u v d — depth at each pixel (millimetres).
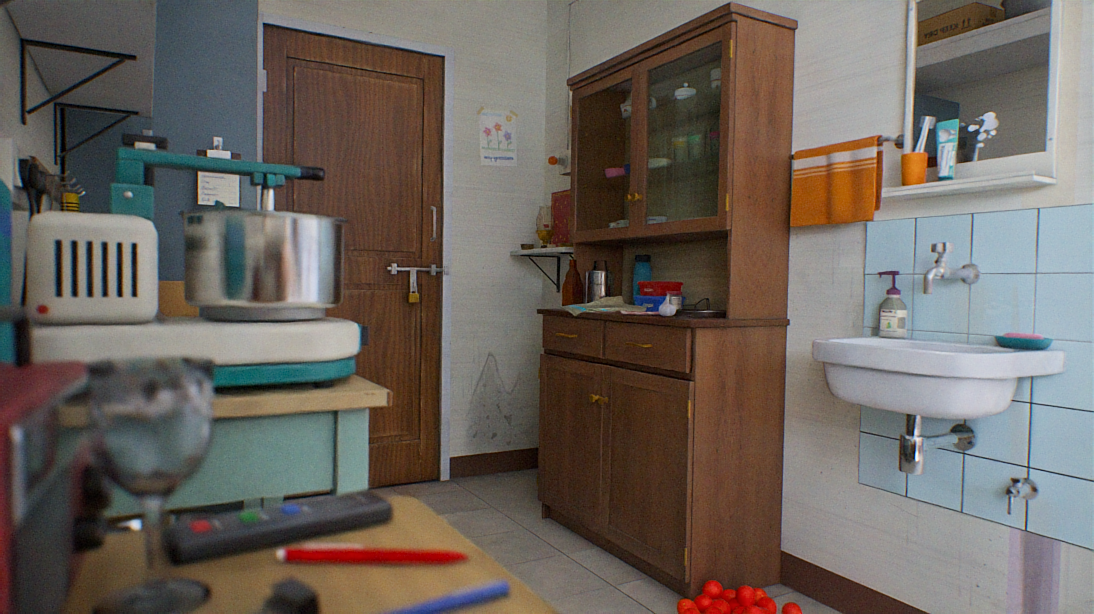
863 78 2044
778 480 2293
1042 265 1630
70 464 440
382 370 3322
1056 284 1605
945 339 1828
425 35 3344
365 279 3262
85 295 889
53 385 404
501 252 3580
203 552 511
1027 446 1659
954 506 1809
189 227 1005
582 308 2623
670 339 2174
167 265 1985
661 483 2222
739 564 2223
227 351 944
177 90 1981
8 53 1166
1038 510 1639
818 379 2184
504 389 3617
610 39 3154
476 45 3471
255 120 2082
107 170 1907
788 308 2285
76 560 459
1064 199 1598
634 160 2549
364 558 514
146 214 978
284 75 3058
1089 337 1549
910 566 1923
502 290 3591
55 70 1471
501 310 3592
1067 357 1586
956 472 1805
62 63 1422
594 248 2986
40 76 1522
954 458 1809
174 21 1971
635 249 2981
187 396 430
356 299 3250
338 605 450
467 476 3534
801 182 2147
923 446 1657
